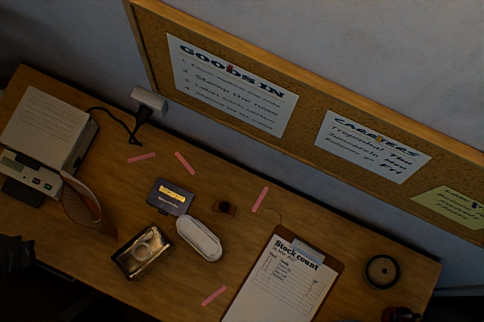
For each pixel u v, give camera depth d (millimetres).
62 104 1958
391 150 1272
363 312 2032
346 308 2033
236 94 1393
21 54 2113
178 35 1223
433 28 829
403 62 952
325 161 1567
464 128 1070
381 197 1628
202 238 1873
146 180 2087
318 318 2026
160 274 2038
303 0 917
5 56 2264
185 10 1146
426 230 1823
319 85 1136
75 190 2036
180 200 2060
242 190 2088
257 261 2049
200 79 1411
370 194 1634
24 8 1599
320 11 924
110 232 1934
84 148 2044
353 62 1030
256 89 1302
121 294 2026
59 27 1614
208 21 1144
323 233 2071
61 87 2132
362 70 1042
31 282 2869
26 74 2137
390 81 1032
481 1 731
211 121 1791
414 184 1413
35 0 1496
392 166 1362
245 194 2086
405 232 1965
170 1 1139
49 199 2070
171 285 2033
